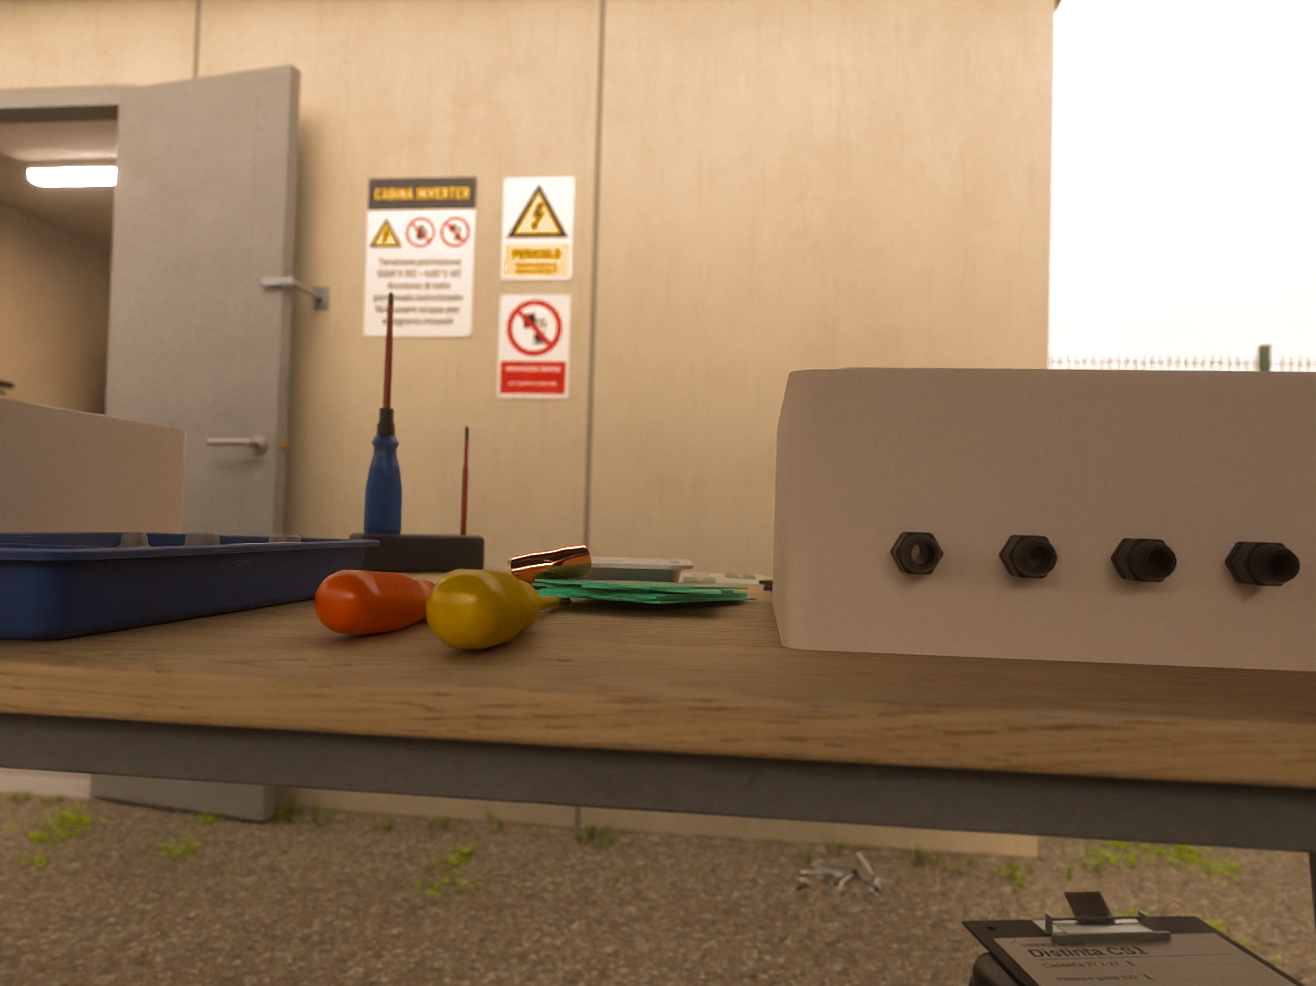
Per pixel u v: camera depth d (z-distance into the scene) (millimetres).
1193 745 278
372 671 323
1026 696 310
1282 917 1969
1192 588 397
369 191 2548
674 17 2463
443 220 2522
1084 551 402
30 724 355
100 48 2656
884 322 2381
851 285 2393
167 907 1862
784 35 2428
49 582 365
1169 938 762
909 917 1921
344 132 2563
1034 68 2352
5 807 2447
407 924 1820
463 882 2020
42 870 2031
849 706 291
